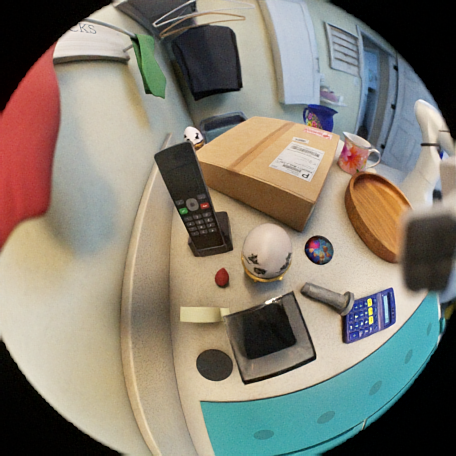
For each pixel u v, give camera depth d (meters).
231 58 0.496
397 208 0.180
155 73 0.178
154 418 0.056
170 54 0.576
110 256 0.149
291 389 0.104
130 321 0.126
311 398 0.080
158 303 0.191
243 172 0.233
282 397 0.097
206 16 0.292
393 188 0.192
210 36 0.358
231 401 0.111
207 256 0.256
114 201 0.175
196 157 0.156
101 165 0.152
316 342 0.137
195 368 0.153
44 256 0.061
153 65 0.163
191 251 0.269
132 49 0.167
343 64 0.489
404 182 0.230
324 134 0.264
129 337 0.114
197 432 0.068
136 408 0.056
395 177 0.299
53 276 0.066
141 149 0.267
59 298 0.065
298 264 0.210
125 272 0.163
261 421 0.074
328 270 0.189
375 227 0.185
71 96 0.069
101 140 0.148
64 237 0.089
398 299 0.106
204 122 1.166
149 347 0.133
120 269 0.161
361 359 0.088
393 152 1.042
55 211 0.080
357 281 0.162
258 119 0.370
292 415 0.068
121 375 0.083
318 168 0.203
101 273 0.128
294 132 0.286
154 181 0.272
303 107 1.045
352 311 0.135
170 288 0.237
